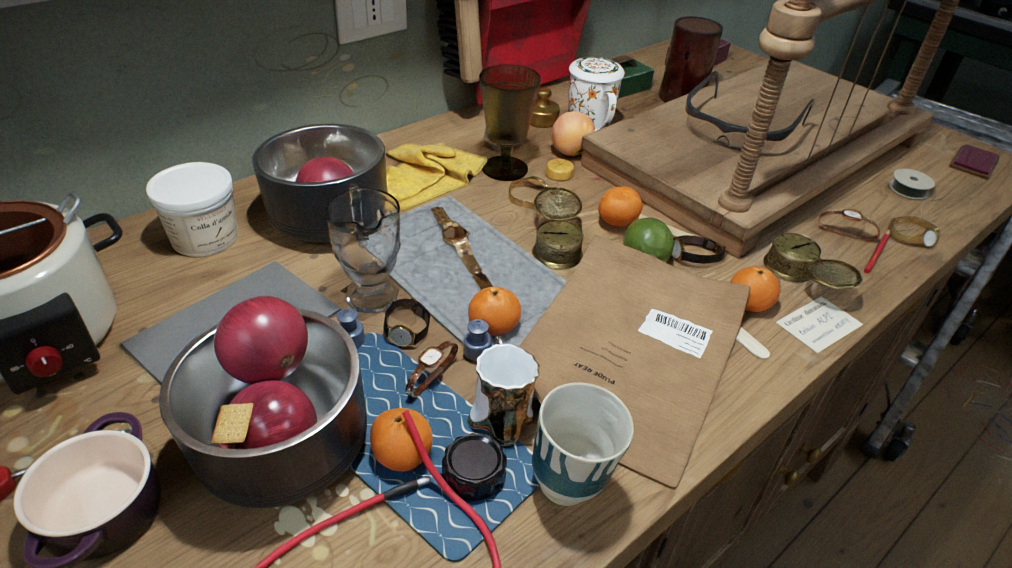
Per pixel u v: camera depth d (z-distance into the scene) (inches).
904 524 64.65
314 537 23.04
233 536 22.97
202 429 24.42
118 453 24.09
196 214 32.18
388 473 24.97
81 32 30.61
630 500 24.80
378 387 28.02
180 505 23.73
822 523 64.27
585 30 52.40
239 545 22.74
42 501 22.75
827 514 65.03
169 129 35.48
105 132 33.50
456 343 30.35
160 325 30.02
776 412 28.36
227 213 33.53
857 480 68.12
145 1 31.64
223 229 33.67
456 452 24.79
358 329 29.38
